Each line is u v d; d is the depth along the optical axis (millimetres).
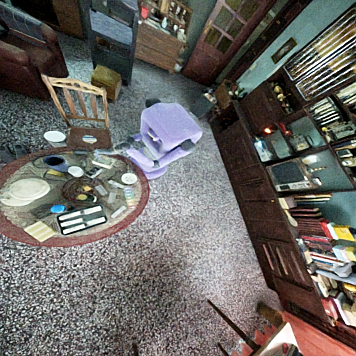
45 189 604
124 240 1469
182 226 1827
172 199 1910
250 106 2235
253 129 2252
